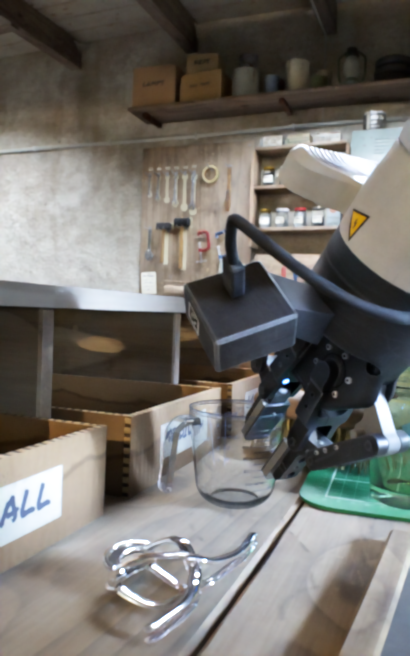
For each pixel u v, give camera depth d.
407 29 3.072
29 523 0.299
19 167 4.045
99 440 0.359
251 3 3.259
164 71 3.354
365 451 0.296
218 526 0.357
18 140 4.044
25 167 4.025
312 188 0.295
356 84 2.929
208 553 0.317
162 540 0.278
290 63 3.116
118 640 0.228
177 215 3.561
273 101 3.179
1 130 4.100
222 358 0.253
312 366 0.332
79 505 0.342
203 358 0.816
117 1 3.278
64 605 0.254
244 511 0.385
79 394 0.625
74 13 3.427
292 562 0.310
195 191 3.513
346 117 3.204
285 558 0.314
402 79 2.845
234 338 0.246
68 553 0.310
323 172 0.290
